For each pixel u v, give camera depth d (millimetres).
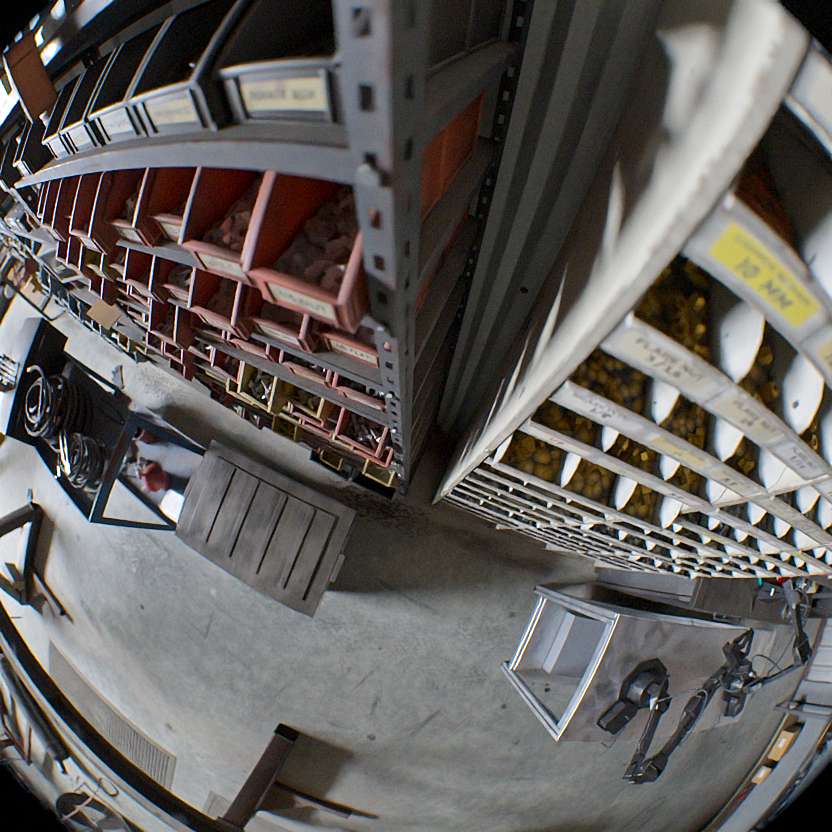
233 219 284
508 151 448
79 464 848
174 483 1626
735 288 123
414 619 1600
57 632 1302
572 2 166
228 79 122
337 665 1504
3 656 862
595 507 480
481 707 1433
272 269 271
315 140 145
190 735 1231
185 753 1161
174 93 124
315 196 278
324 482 1804
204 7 101
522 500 762
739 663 499
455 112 185
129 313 797
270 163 165
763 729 974
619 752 1240
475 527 1751
